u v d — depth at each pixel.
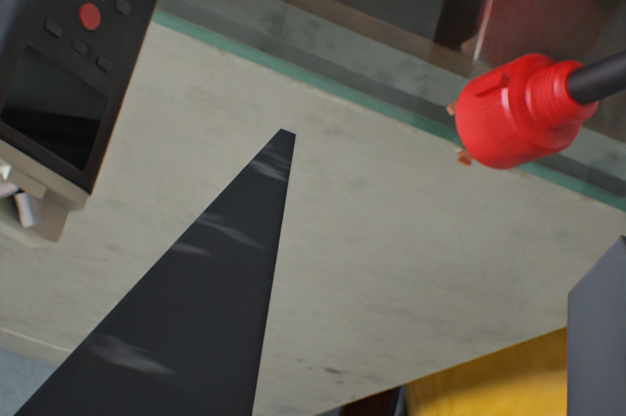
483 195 0.808
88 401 0.086
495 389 1.268
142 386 0.089
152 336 0.093
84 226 1.077
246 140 0.825
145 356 0.091
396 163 0.798
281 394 1.457
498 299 0.978
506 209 0.819
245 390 0.093
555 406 1.196
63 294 1.299
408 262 0.955
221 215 0.107
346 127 0.769
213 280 0.100
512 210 0.818
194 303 0.098
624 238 0.128
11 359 1.628
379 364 1.234
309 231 0.949
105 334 0.092
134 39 0.595
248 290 0.101
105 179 0.959
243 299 0.100
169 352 0.093
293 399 1.464
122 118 0.844
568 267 0.882
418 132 0.752
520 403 1.232
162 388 0.090
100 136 0.577
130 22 0.593
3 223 0.557
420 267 0.958
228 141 0.834
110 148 0.899
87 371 0.088
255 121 0.795
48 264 1.212
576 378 0.130
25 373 1.629
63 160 0.561
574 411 0.129
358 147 0.790
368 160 0.804
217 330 0.096
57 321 1.412
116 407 0.087
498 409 1.255
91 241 1.110
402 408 2.467
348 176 0.836
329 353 1.244
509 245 0.873
